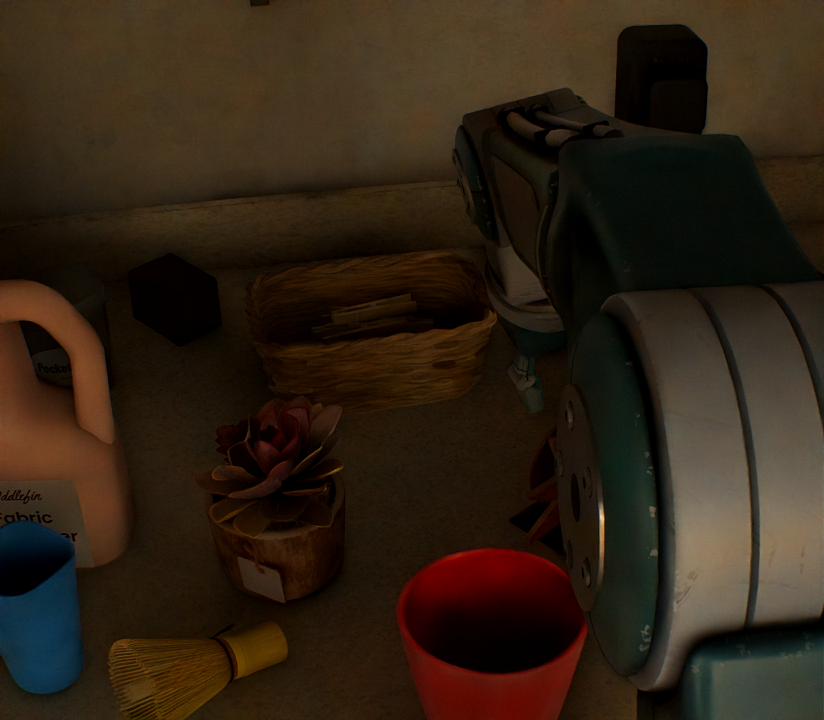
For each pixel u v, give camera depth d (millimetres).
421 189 1254
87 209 1272
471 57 1238
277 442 822
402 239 1280
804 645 274
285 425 844
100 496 869
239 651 787
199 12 1179
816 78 1293
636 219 365
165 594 877
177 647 762
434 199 1261
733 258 346
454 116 1270
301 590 852
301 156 1272
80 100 1209
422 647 698
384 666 815
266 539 818
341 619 853
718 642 274
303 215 1252
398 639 836
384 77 1239
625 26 1239
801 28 1261
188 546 920
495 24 1223
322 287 1129
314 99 1242
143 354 1144
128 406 1075
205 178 1271
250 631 802
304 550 830
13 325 834
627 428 279
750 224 362
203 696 763
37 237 1227
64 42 1176
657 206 371
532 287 681
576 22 1231
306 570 842
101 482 865
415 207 1263
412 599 740
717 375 278
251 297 1075
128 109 1221
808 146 1335
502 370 1104
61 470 847
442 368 1042
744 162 392
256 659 793
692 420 272
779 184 1299
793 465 270
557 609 752
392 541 920
